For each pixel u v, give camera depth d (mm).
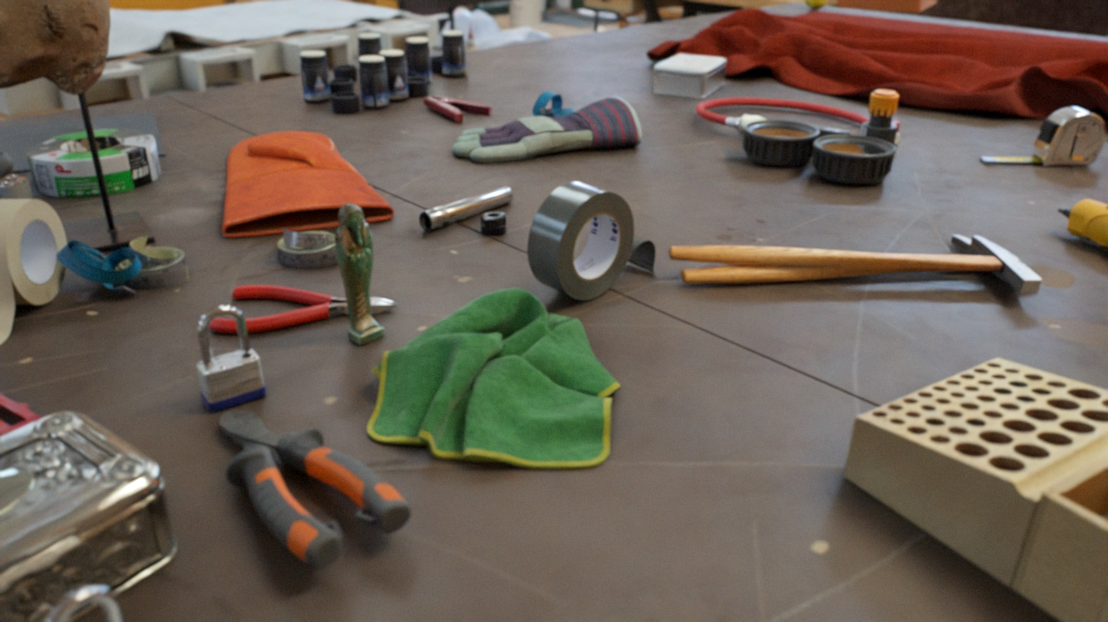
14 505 436
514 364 621
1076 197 1049
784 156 1137
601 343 715
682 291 805
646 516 521
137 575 468
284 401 634
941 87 1456
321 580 473
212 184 1077
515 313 682
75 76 826
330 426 605
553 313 763
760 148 1147
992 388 558
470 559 488
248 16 3707
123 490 450
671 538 504
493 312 671
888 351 705
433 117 1381
